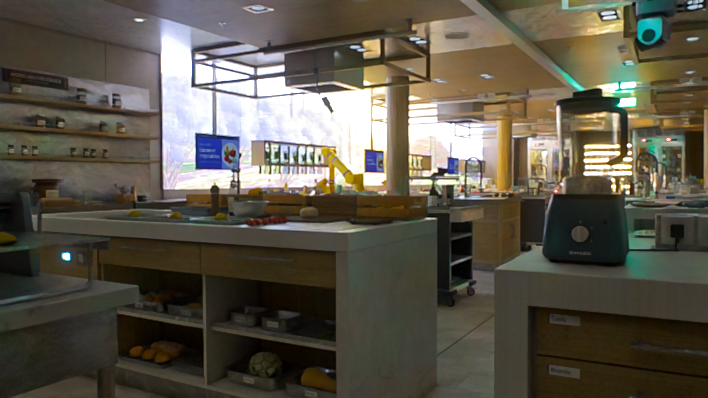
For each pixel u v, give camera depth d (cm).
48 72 535.6
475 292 572.2
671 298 114.5
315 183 924.7
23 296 115.3
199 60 621.0
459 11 453.2
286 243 243.0
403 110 732.9
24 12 482.5
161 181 652.7
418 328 289.6
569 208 138.0
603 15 469.8
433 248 305.8
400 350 271.4
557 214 139.1
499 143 1187.1
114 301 128.3
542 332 130.4
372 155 1035.5
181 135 676.7
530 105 1026.1
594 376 125.0
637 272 125.1
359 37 521.5
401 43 542.2
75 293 124.6
